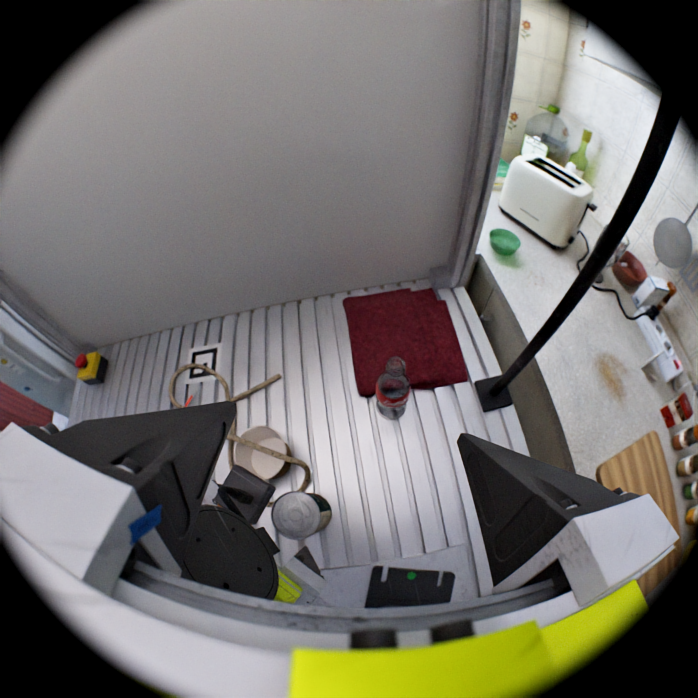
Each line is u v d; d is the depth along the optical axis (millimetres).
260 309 639
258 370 559
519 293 610
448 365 517
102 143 250
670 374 420
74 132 212
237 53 215
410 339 544
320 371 546
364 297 616
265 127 315
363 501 430
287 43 218
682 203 361
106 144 254
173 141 294
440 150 377
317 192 423
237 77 244
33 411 1331
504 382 422
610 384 467
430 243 550
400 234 522
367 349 542
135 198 348
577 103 587
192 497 64
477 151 349
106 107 208
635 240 595
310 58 241
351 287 633
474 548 357
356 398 512
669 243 443
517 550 58
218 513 125
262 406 519
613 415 432
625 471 356
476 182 391
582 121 613
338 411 502
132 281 490
